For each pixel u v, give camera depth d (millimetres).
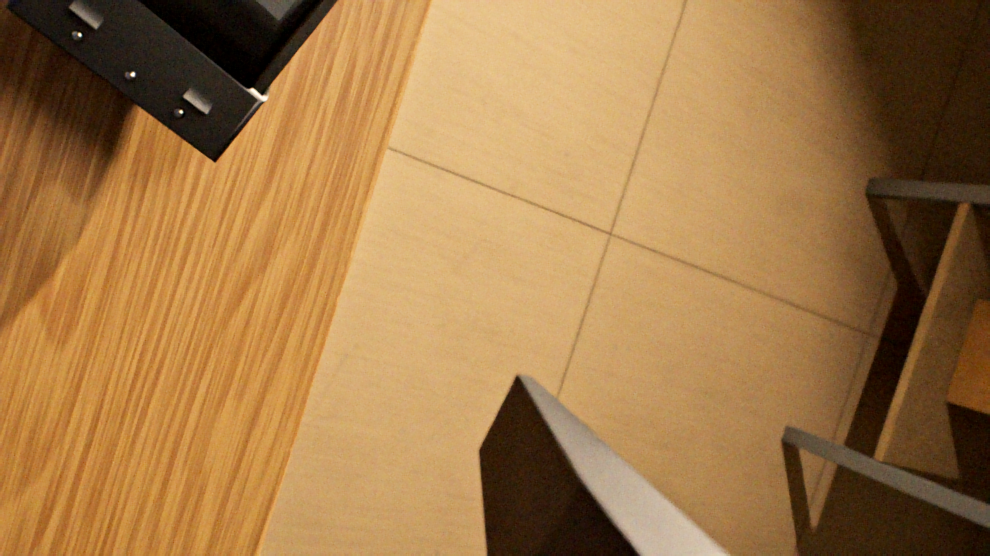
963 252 1487
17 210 214
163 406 243
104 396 234
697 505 1582
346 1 247
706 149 1408
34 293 220
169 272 236
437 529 1277
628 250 1363
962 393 1533
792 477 1719
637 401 1443
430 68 1117
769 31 1428
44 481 230
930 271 1829
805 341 1651
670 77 1335
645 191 1356
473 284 1221
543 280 1286
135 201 228
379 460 1199
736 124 1432
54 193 217
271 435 262
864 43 1562
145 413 241
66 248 222
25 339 221
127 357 235
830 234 1624
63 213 220
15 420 224
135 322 234
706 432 1553
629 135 1316
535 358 1308
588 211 1304
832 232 1626
